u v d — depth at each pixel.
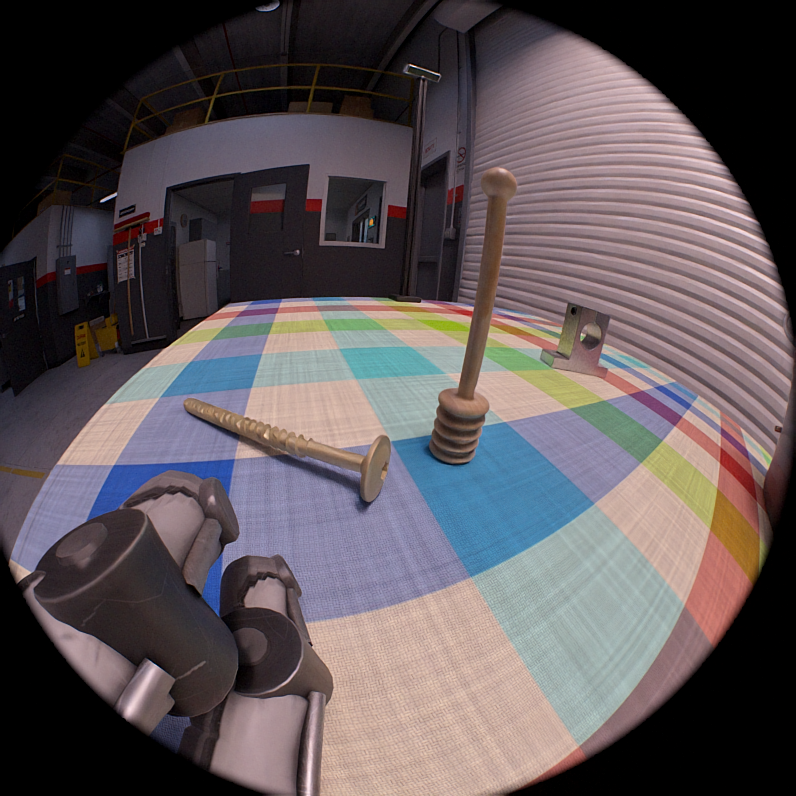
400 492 0.088
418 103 0.330
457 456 0.101
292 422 0.120
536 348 0.302
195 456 0.090
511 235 1.264
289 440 0.091
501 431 0.126
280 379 0.161
